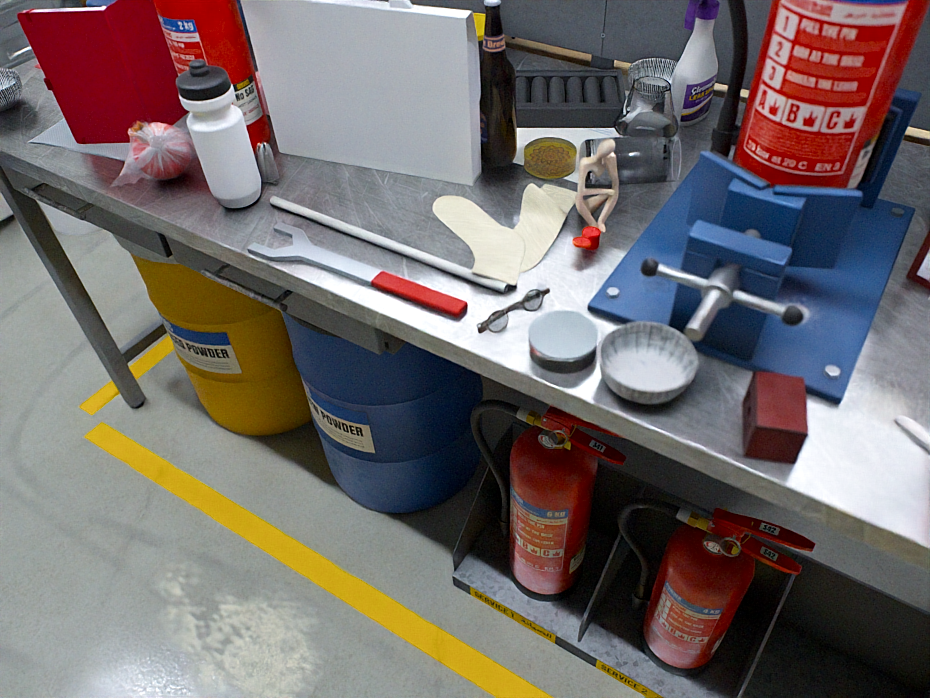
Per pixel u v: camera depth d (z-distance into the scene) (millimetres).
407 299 924
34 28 1080
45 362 2077
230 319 1559
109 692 1444
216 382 1711
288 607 1552
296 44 1028
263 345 1639
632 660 1402
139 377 2024
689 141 1161
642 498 1191
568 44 1349
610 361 825
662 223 997
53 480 1797
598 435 1833
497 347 864
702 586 1144
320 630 1515
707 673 1380
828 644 1398
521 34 1388
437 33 945
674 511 1156
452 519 1683
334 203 1078
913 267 908
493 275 941
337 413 1449
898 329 861
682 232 982
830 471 730
